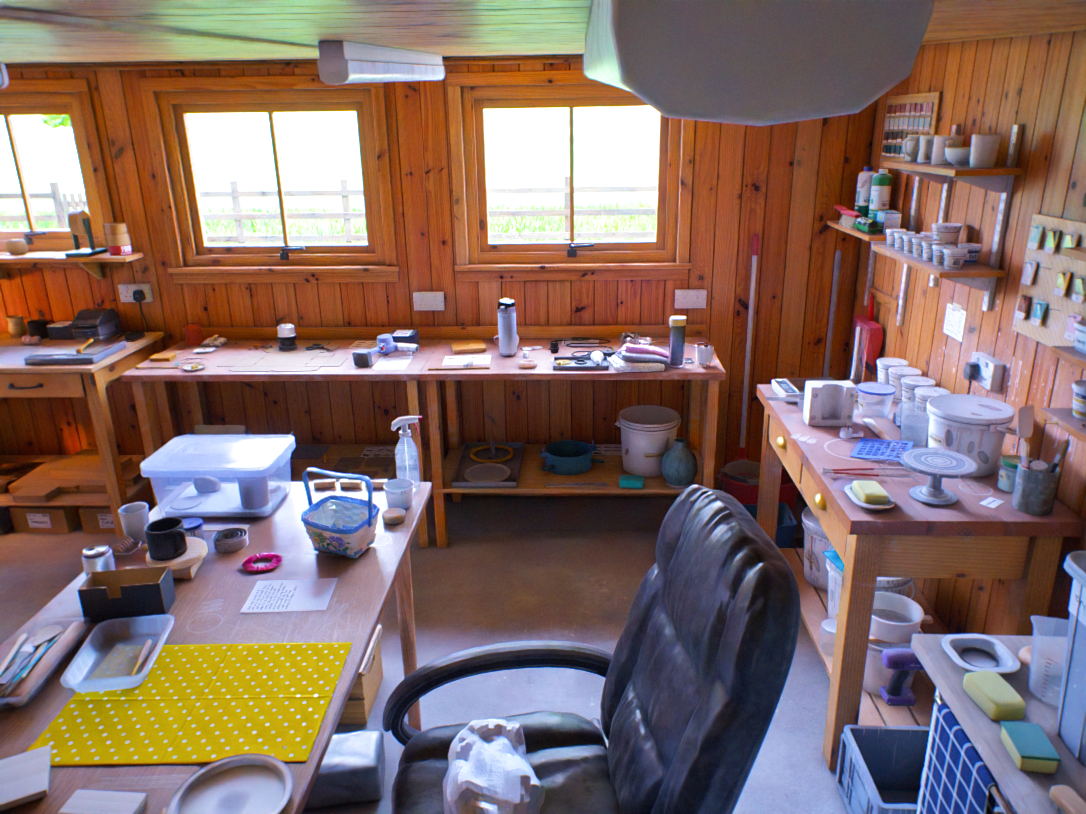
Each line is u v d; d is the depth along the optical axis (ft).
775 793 7.829
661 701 5.253
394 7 3.468
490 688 9.343
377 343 12.194
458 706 9.064
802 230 12.544
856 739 7.657
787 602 4.485
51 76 12.281
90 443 14.247
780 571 4.592
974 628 8.999
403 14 3.842
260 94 12.293
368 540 7.320
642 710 5.631
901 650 7.992
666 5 0.623
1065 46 7.338
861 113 11.964
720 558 4.869
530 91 12.114
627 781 5.450
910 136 9.468
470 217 12.755
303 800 4.723
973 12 4.750
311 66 12.053
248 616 6.427
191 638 6.165
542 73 11.928
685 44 0.632
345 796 7.740
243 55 9.792
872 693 8.514
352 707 8.755
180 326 13.477
